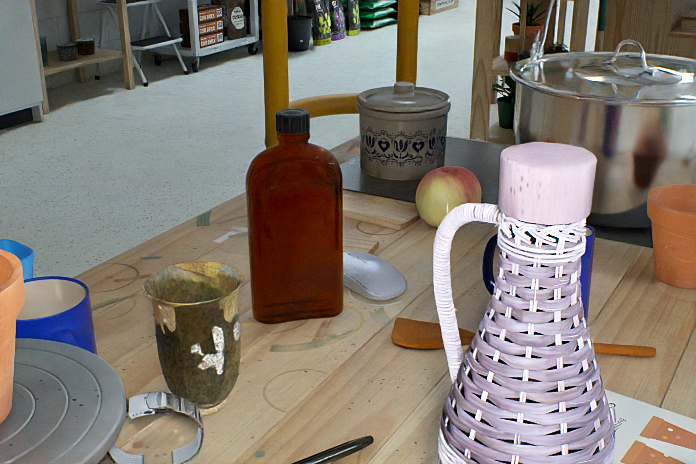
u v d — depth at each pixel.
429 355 0.818
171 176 3.681
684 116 1.004
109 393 0.557
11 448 0.504
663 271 0.954
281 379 0.780
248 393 0.759
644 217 1.071
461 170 1.087
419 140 1.255
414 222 1.127
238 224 1.127
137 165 3.822
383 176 1.282
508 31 7.038
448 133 4.276
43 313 0.756
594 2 8.604
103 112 4.679
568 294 0.354
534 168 0.331
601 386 0.373
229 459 0.674
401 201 1.204
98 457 0.505
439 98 1.294
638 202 1.054
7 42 4.206
